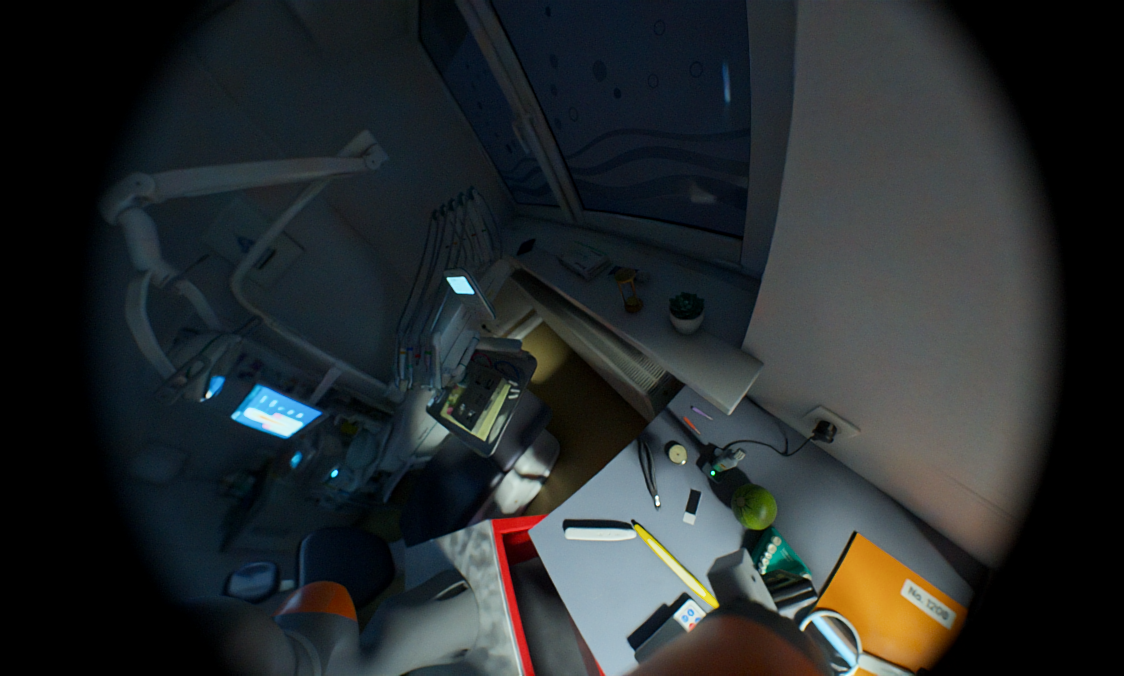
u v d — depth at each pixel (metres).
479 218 0.799
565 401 1.576
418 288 1.557
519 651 0.327
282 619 0.140
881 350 0.182
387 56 0.798
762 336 0.356
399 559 0.841
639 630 0.299
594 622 0.333
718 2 0.190
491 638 0.349
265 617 0.083
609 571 0.397
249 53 0.445
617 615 0.331
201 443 0.862
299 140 0.765
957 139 0.058
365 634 0.249
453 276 0.577
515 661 0.305
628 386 0.849
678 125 0.401
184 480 0.773
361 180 1.049
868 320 0.182
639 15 0.271
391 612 0.297
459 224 0.856
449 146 1.236
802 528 0.300
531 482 1.189
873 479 0.271
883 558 0.196
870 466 0.267
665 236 0.665
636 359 0.814
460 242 0.722
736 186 0.401
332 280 1.181
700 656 0.053
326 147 0.861
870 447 0.253
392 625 0.272
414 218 1.332
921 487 0.184
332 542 0.696
